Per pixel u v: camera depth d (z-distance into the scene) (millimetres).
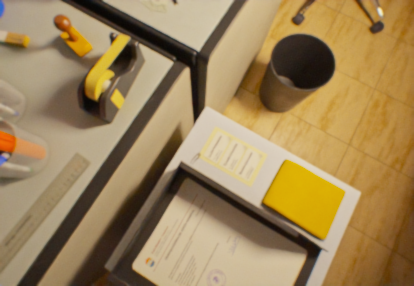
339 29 1344
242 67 962
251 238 491
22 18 492
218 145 547
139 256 484
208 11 494
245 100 1242
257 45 1025
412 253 1061
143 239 493
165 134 574
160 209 507
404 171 1149
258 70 1284
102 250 613
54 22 405
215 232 494
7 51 473
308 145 1183
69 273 476
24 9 497
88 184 416
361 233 1082
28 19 491
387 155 1169
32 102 446
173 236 493
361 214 1102
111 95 394
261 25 831
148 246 488
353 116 1218
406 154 1169
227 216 502
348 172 1149
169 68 468
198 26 485
